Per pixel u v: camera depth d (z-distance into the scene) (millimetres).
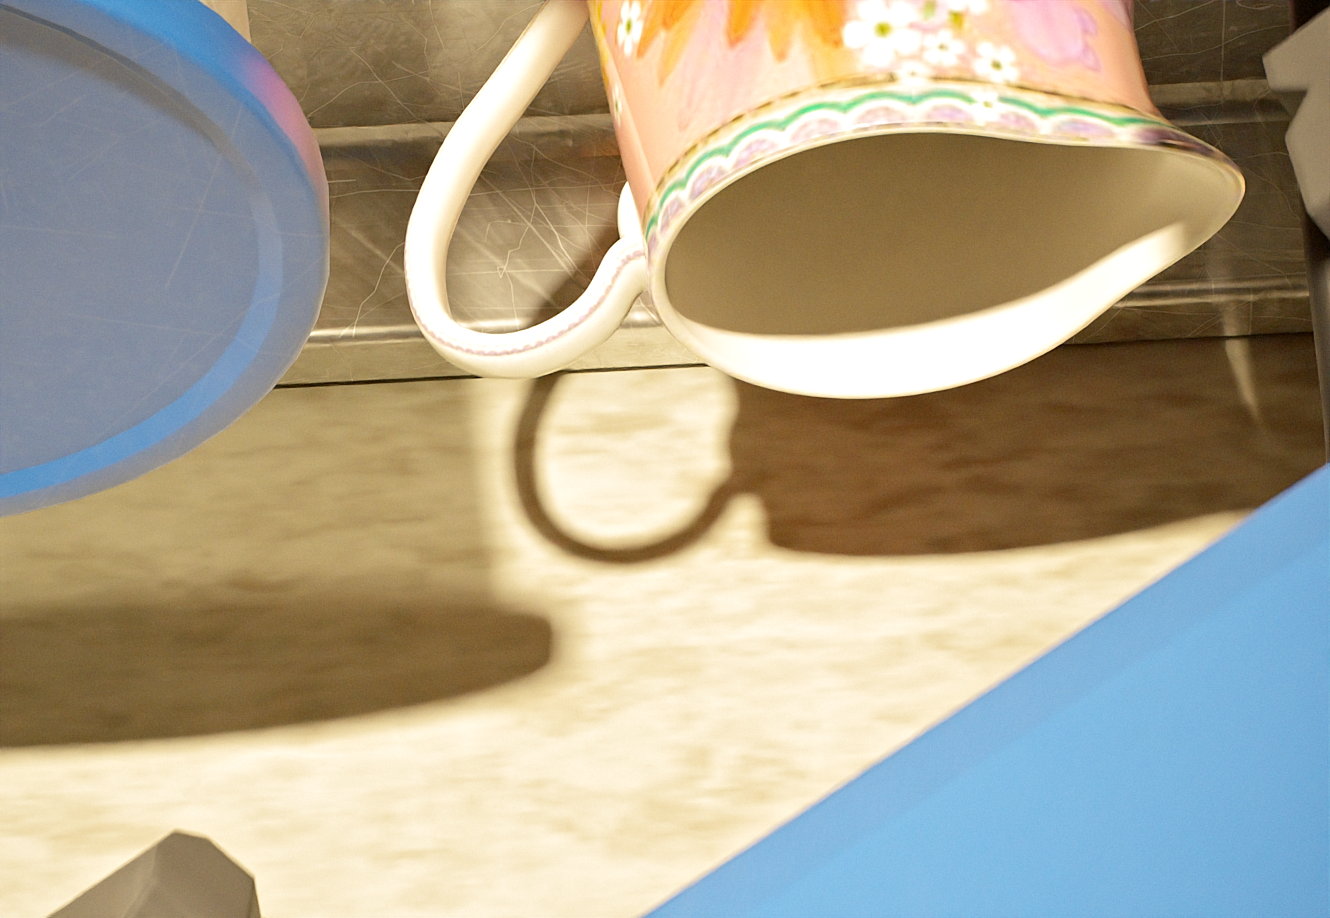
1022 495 653
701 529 652
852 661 638
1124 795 117
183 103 465
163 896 188
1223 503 650
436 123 670
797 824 131
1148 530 648
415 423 664
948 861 121
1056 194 583
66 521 657
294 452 662
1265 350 665
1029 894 117
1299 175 156
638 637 642
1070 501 652
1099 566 645
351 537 653
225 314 506
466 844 624
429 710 636
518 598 646
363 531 654
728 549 650
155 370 517
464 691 638
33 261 494
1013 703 126
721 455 659
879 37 530
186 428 526
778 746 631
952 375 580
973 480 654
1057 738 122
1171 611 123
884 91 527
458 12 644
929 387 581
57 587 651
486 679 639
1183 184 549
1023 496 653
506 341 569
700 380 666
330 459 661
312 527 655
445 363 663
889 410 662
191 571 651
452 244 664
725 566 648
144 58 456
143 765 633
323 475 660
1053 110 530
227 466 661
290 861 624
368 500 657
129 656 644
